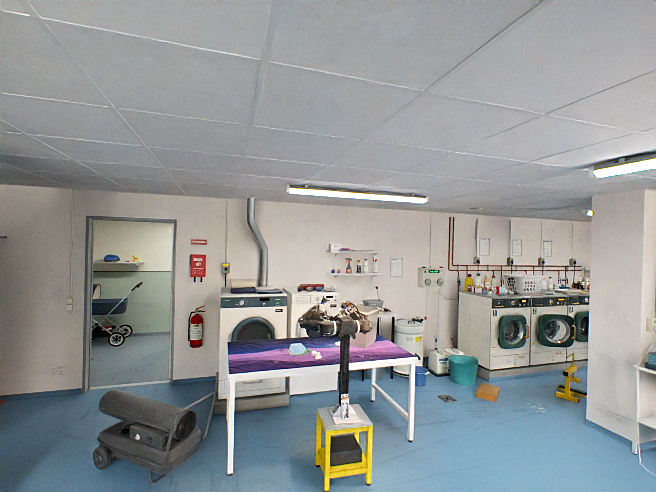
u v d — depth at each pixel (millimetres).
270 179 2942
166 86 1226
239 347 3162
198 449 2652
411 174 2588
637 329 3003
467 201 4002
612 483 2549
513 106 1324
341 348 2564
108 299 5876
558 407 3767
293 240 4562
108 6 814
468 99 1269
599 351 3302
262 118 1516
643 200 2982
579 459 2833
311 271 4645
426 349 5229
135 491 2348
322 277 4695
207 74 1131
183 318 4148
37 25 893
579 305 4941
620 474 2655
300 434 3104
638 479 2601
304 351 3065
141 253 6177
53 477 2465
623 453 2934
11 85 1249
